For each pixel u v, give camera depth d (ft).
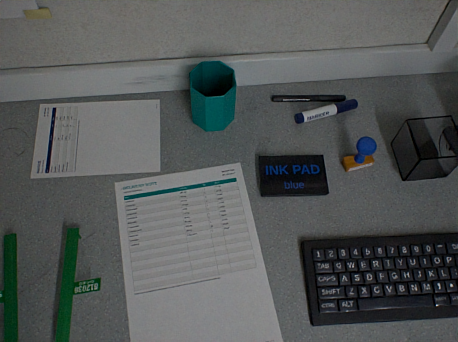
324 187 2.540
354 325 2.263
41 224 2.426
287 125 2.778
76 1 2.261
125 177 2.572
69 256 2.267
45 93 2.734
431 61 2.900
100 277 2.172
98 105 2.778
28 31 2.389
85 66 2.623
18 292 2.262
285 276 2.358
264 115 2.803
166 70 2.683
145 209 2.486
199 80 2.649
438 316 2.276
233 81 2.549
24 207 2.465
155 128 2.724
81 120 2.726
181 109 2.796
